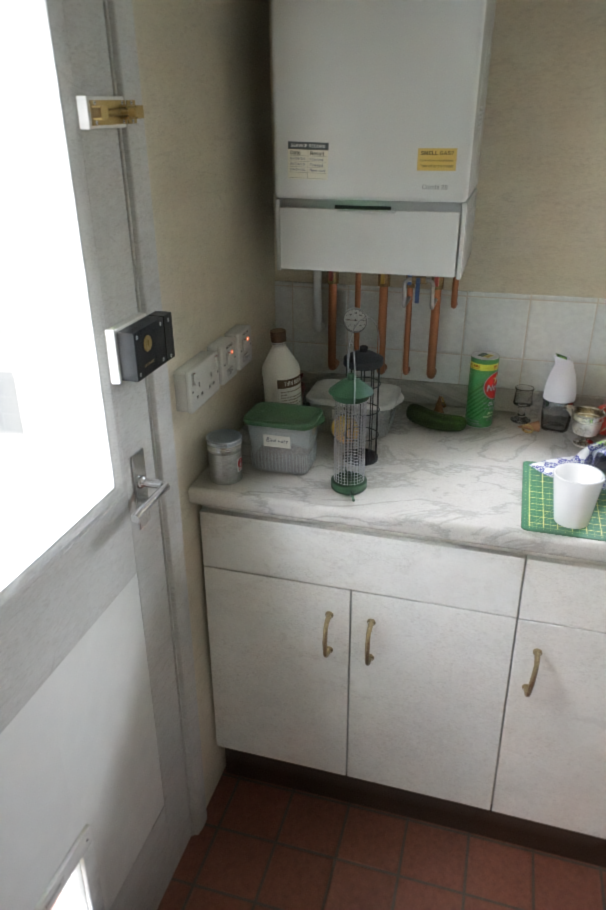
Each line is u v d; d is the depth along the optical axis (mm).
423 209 1500
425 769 1704
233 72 1519
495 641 1502
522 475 1568
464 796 1705
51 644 1109
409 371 1927
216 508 1582
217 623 1696
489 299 1794
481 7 1307
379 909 1654
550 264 1730
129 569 1324
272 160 1807
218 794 1923
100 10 1050
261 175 1745
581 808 1622
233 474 1530
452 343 1864
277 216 1566
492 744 1617
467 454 1663
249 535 1564
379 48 1375
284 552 1557
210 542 1602
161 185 1273
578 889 1696
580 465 1385
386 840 1803
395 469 1597
